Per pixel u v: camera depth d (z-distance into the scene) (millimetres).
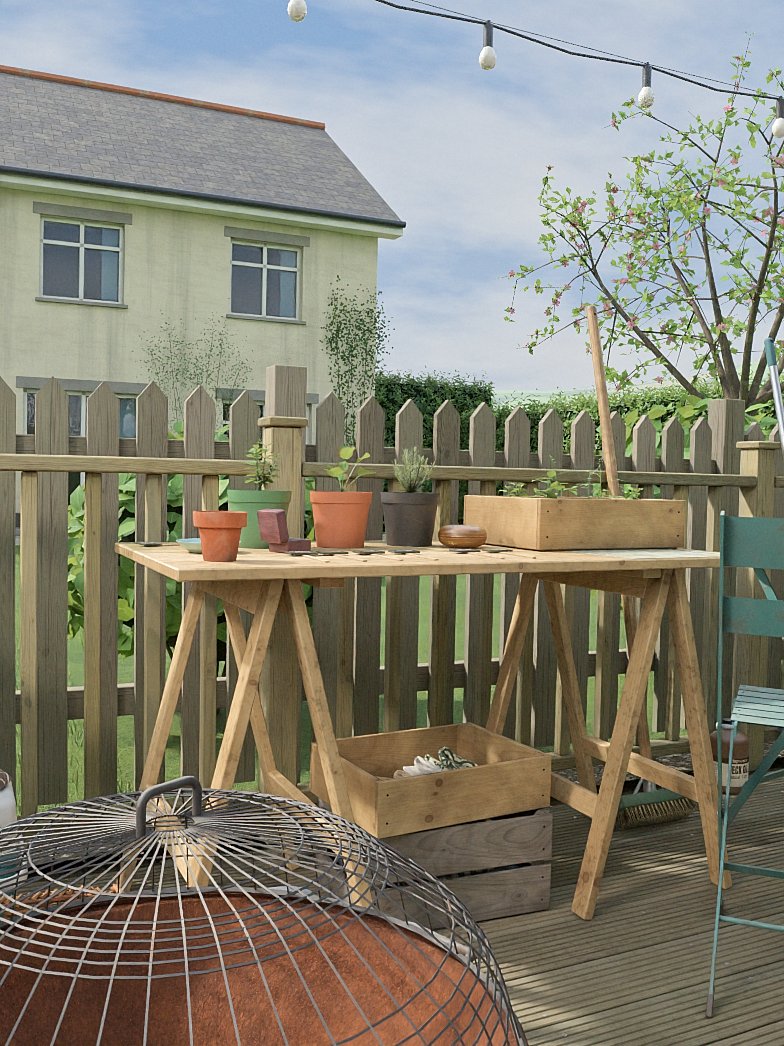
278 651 2208
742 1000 1580
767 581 2229
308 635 1584
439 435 2731
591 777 2416
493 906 1857
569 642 2366
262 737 2036
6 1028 942
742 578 2876
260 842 2320
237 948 1063
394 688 2365
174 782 781
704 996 1590
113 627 2366
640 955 1734
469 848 1831
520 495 2194
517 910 1879
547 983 1627
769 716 1641
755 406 4038
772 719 1619
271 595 1553
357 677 2656
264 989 1035
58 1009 982
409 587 2714
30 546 1986
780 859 2190
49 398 2277
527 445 2859
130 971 1035
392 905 1775
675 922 1868
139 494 2380
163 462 2073
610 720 3043
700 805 2024
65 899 1496
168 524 3095
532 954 1727
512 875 1870
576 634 2970
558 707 2599
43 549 2288
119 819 799
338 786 1620
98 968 1025
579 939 1790
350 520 1936
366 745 2049
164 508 2408
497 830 1852
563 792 2008
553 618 2372
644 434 3045
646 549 2079
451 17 2304
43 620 2295
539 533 1953
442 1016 928
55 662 2311
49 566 2295
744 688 1862
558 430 2905
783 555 1453
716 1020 1514
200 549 1718
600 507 2022
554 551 1980
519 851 1874
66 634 2320
